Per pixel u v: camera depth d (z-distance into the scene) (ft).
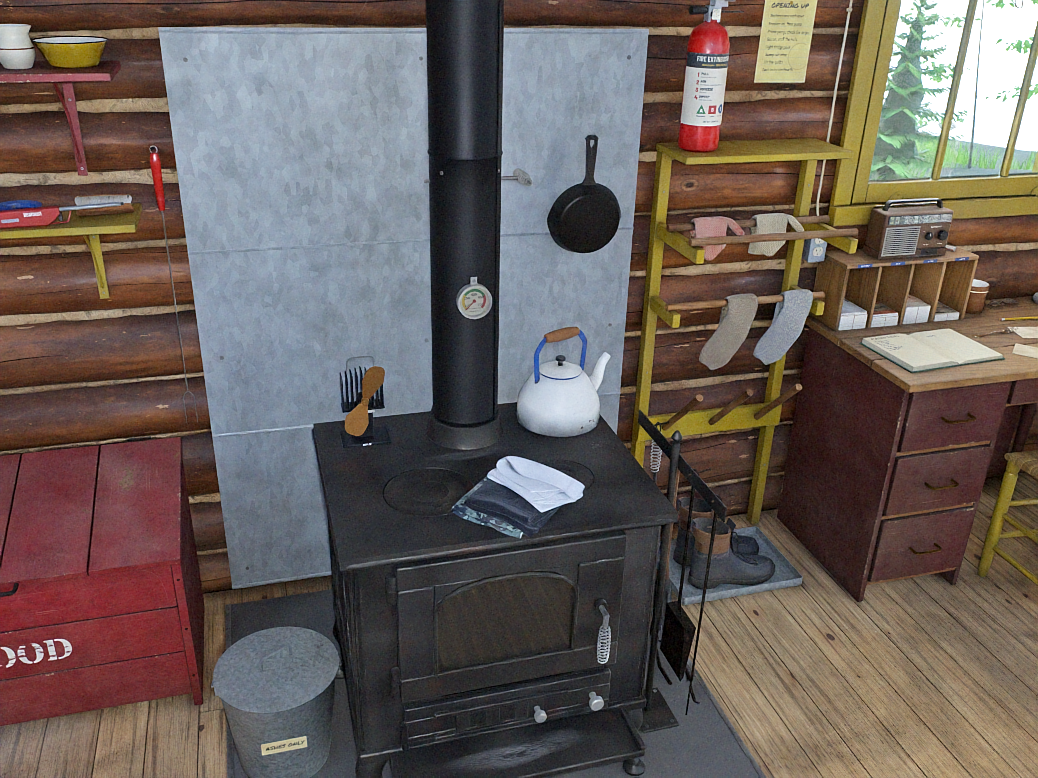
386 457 6.895
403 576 5.937
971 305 9.957
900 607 9.432
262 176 7.590
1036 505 11.253
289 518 8.996
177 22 7.174
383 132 7.711
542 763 6.534
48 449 8.385
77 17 6.932
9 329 7.795
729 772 7.462
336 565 7.603
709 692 8.252
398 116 7.691
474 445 7.045
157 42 7.194
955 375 8.527
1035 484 11.701
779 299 8.956
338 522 6.114
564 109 8.056
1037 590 9.742
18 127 7.138
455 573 6.042
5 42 6.363
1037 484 11.702
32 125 7.164
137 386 8.331
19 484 7.709
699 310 9.494
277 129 7.470
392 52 7.467
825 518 9.891
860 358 8.969
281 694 6.864
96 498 7.667
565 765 6.523
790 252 9.371
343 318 8.295
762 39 8.422
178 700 8.034
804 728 7.931
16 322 7.802
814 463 9.990
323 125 7.556
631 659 6.930
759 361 9.979
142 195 7.583
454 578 6.057
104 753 7.494
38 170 7.341
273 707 6.771
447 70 5.929
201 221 7.605
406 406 8.839
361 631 6.126
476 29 5.818
